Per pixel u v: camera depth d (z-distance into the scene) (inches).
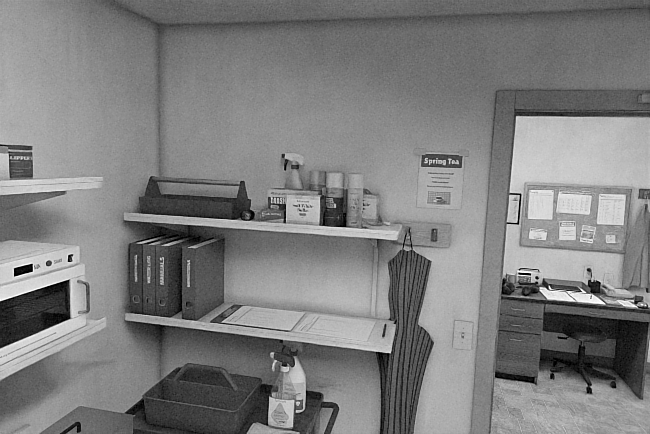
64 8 58.70
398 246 72.98
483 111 68.06
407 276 71.05
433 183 70.69
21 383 55.90
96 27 64.22
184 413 66.56
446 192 70.40
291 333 65.89
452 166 69.80
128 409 70.08
